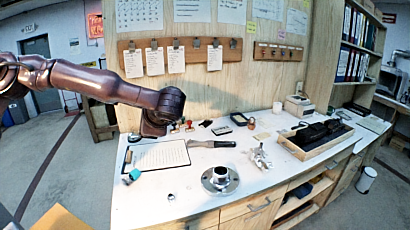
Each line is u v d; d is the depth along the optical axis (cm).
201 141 85.5
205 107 112.4
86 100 213.1
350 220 121.4
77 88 21.3
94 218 127.6
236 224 71.0
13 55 15.6
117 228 43.6
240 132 100.5
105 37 72.9
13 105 268.2
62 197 141.0
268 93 128.3
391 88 225.7
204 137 95.2
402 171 164.5
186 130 99.4
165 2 76.9
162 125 34.3
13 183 137.5
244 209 67.2
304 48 124.3
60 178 165.4
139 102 25.6
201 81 103.9
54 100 365.6
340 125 93.3
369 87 166.2
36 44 289.1
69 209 129.9
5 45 230.6
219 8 88.4
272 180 64.8
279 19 105.1
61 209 47.4
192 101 107.1
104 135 248.3
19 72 16.1
